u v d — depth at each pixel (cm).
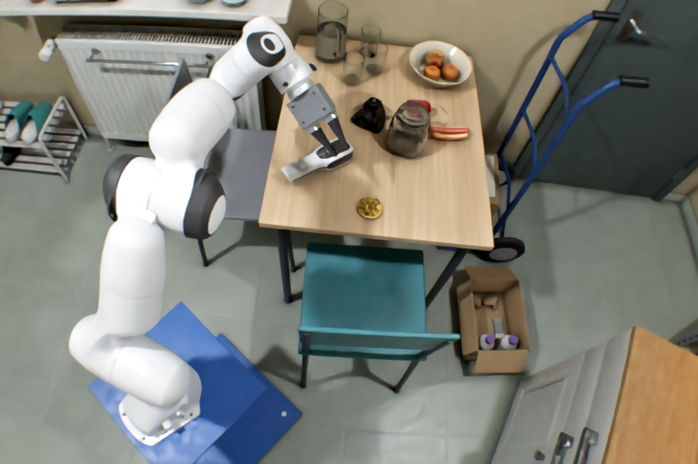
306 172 127.5
